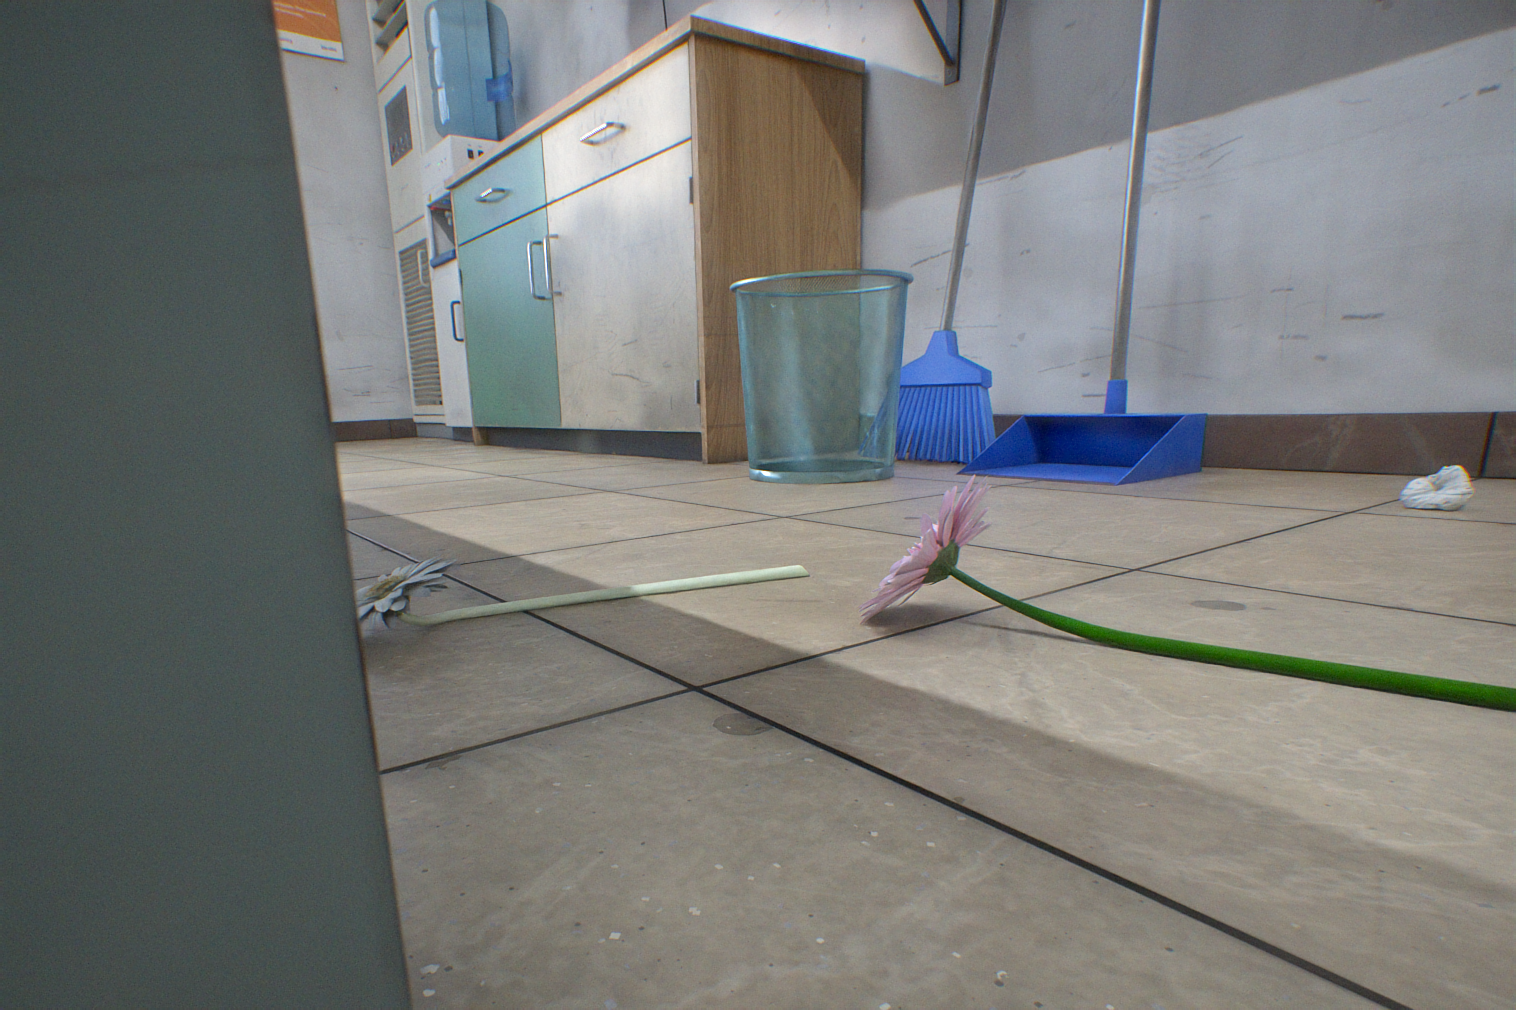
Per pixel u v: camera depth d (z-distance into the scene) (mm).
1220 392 1290
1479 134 1025
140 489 56
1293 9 1147
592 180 1857
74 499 54
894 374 1266
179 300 55
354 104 3271
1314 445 1194
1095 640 453
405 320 3439
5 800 55
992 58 1442
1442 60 1041
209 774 61
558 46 2703
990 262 1572
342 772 66
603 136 1791
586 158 1862
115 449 54
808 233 1720
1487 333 1044
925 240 1682
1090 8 1355
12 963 56
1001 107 1504
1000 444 1384
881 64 1698
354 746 67
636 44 2360
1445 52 1038
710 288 1611
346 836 68
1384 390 1130
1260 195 1207
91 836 58
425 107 2953
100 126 51
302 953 67
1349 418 1157
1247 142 1210
